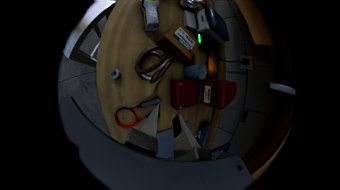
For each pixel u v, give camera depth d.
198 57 0.378
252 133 0.293
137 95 0.243
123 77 0.207
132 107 0.237
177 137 0.075
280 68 0.114
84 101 0.526
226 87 0.249
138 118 0.253
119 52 0.182
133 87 0.231
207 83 0.306
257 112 0.288
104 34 0.126
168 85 0.306
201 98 0.340
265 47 0.147
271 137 0.106
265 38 0.116
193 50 0.273
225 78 0.465
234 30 0.325
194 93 0.331
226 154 0.444
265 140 0.159
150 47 0.239
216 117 0.548
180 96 0.290
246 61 0.308
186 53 0.257
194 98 0.337
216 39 0.349
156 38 0.242
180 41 0.234
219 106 0.269
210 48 0.367
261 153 0.114
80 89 0.464
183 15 0.275
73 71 0.312
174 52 0.266
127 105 0.226
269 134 0.144
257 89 0.291
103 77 0.165
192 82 0.314
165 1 0.204
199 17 0.271
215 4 0.324
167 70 0.293
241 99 0.393
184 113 0.381
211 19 0.227
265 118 0.226
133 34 0.192
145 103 0.246
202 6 0.348
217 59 0.490
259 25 0.107
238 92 0.410
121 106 0.213
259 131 0.247
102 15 0.090
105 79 0.170
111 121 0.192
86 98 0.553
